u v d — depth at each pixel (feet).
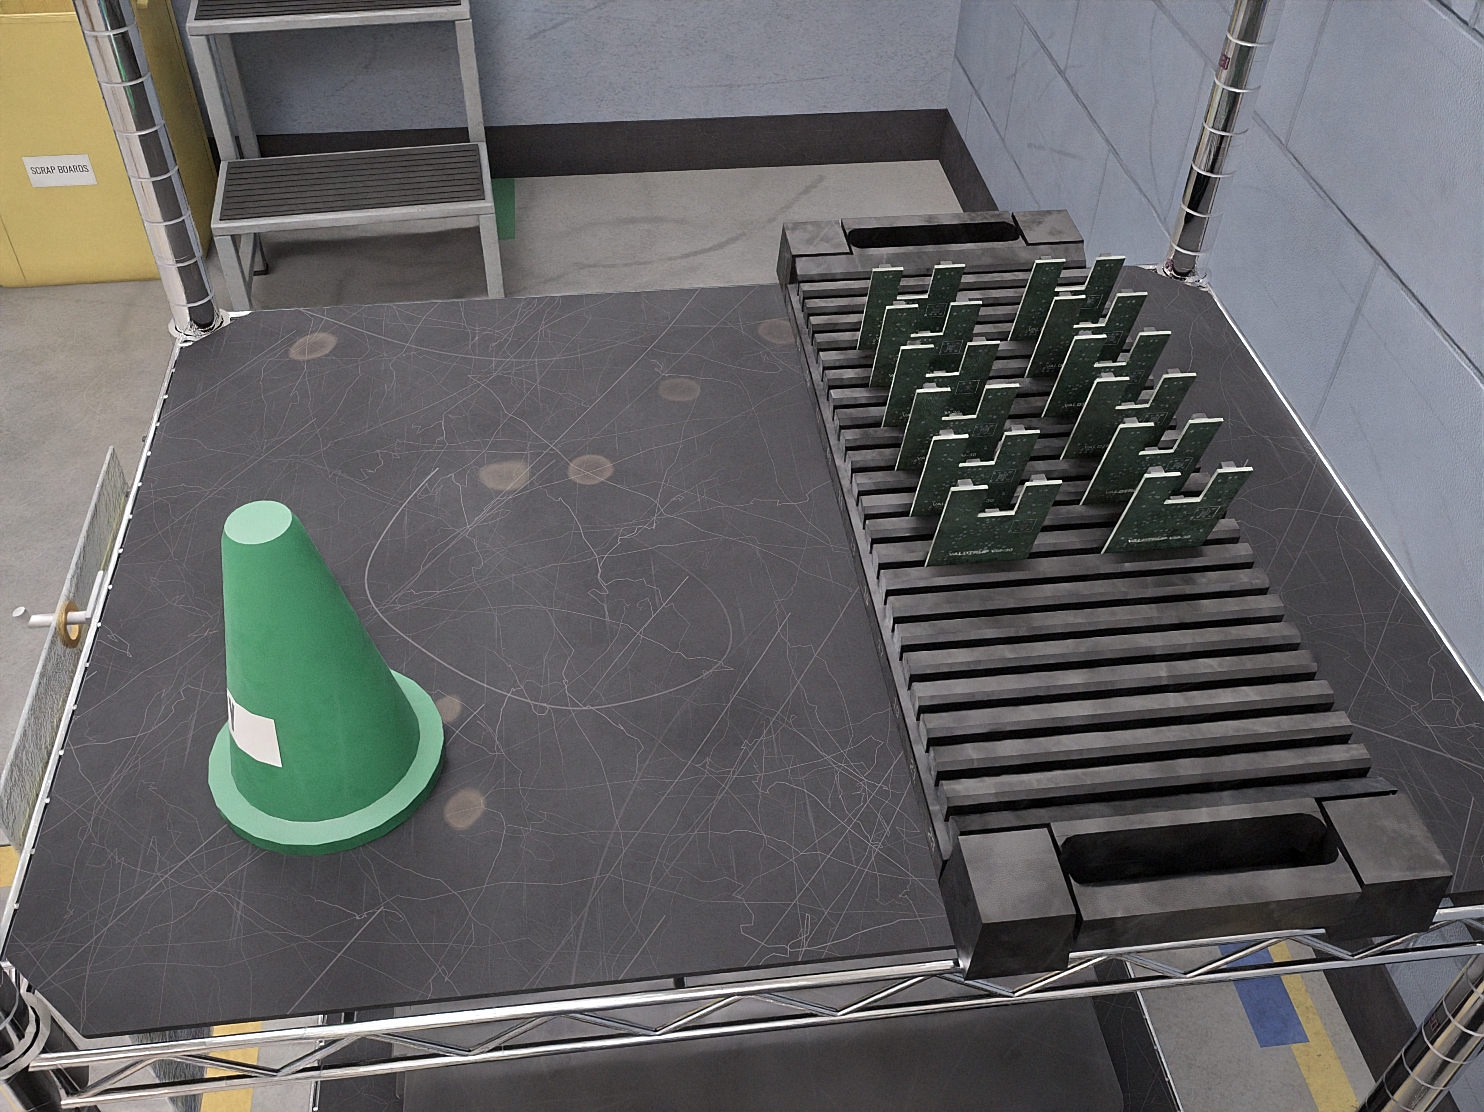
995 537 1.924
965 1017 2.834
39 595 5.615
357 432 2.307
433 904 1.656
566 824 1.743
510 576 2.065
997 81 7.253
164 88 6.904
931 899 1.675
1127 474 2.018
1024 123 6.873
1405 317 3.812
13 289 7.229
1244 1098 4.178
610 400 2.385
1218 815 1.640
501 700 1.889
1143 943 1.587
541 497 2.197
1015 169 7.063
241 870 1.685
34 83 6.508
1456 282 3.579
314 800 1.685
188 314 2.485
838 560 2.105
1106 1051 2.782
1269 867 1.718
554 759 1.818
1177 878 1.703
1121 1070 3.198
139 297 7.199
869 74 8.041
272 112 7.752
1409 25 3.699
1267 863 1.718
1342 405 4.162
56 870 1.680
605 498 2.198
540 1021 1.592
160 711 1.863
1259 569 1.974
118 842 1.711
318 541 2.112
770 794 1.784
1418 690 1.936
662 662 1.946
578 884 1.680
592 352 2.487
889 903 1.669
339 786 1.685
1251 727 1.761
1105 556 1.987
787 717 1.878
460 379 2.420
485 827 1.738
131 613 1.995
